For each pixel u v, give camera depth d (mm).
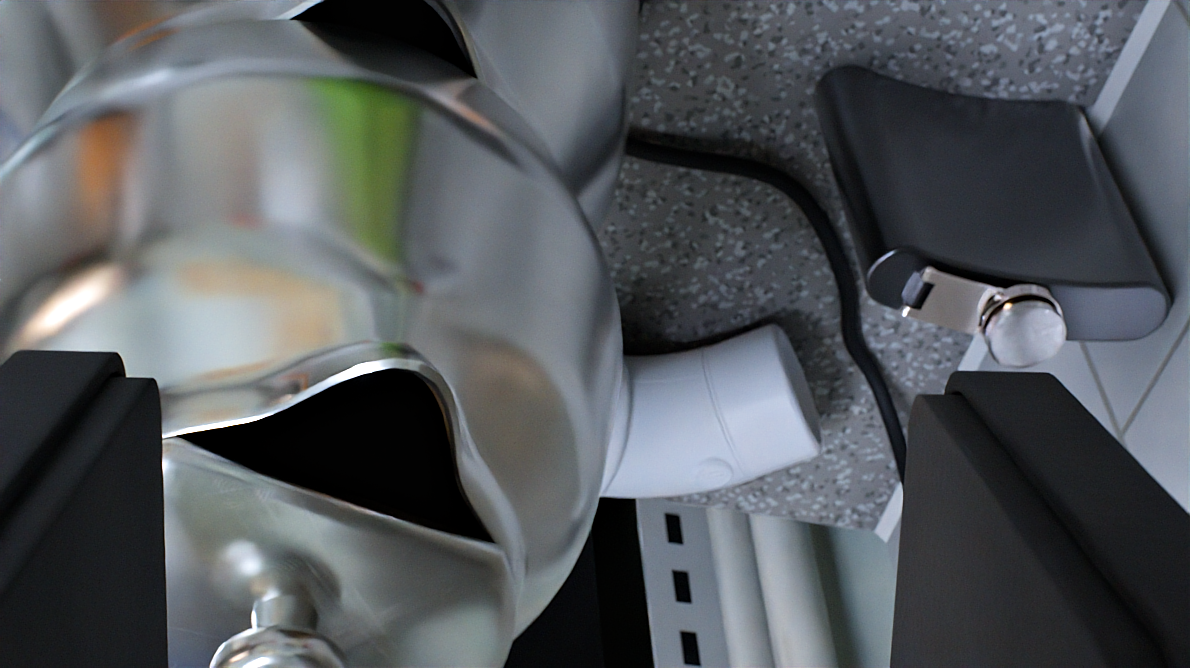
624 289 650
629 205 627
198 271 318
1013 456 89
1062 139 593
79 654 83
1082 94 611
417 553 324
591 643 957
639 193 624
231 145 333
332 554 320
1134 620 71
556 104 417
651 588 894
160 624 102
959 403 98
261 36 361
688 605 892
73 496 81
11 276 334
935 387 690
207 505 311
